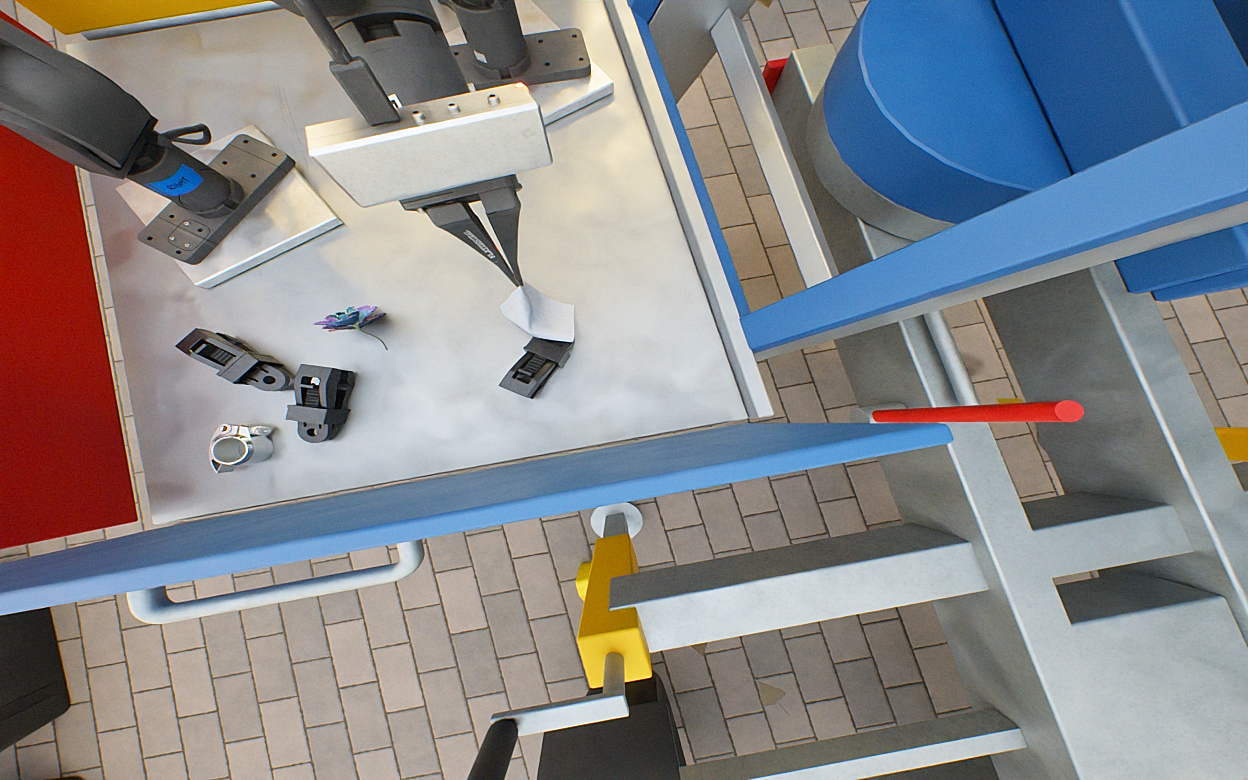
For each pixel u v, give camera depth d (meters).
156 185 0.305
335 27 0.135
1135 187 0.157
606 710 0.281
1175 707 0.360
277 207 0.361
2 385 0.287
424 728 0.799
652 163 0.376
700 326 0.359
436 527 0.128
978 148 0.300
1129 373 0.390
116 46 0.393
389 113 0.116
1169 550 0.384
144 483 0.853
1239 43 0.144
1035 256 0.185
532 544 0.834
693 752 0.790
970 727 0.407
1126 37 0.250
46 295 0.326
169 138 0.295
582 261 0.367
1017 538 0.367
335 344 0.360
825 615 0.380
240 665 0.813
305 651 0.815
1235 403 0.855
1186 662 0.364
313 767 0.792
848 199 0.388
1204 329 0.872
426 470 0.348
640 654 0.340
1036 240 0.183
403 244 0.369
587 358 0.357
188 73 0.389
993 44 0.309
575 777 0.430
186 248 0.347
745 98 0.393
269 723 0.802
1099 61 0.265
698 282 0.364
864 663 0.805
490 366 0.357
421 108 0.123
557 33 0.366
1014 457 0.846
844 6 0.960
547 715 0.280
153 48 0.392
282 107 0.385
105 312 0.893
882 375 0.436
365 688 0.807
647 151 0.377
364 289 0.365
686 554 0.830
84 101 0.239
